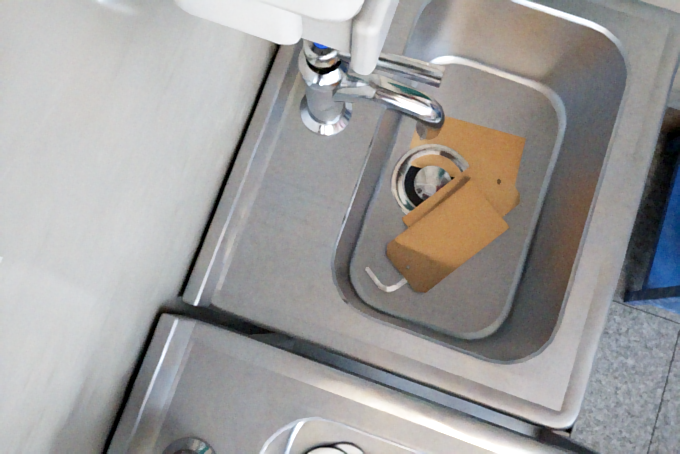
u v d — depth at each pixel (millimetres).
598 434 1374
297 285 553
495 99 710
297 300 551
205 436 507
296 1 231
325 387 513
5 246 241
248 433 507
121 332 406
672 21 593
